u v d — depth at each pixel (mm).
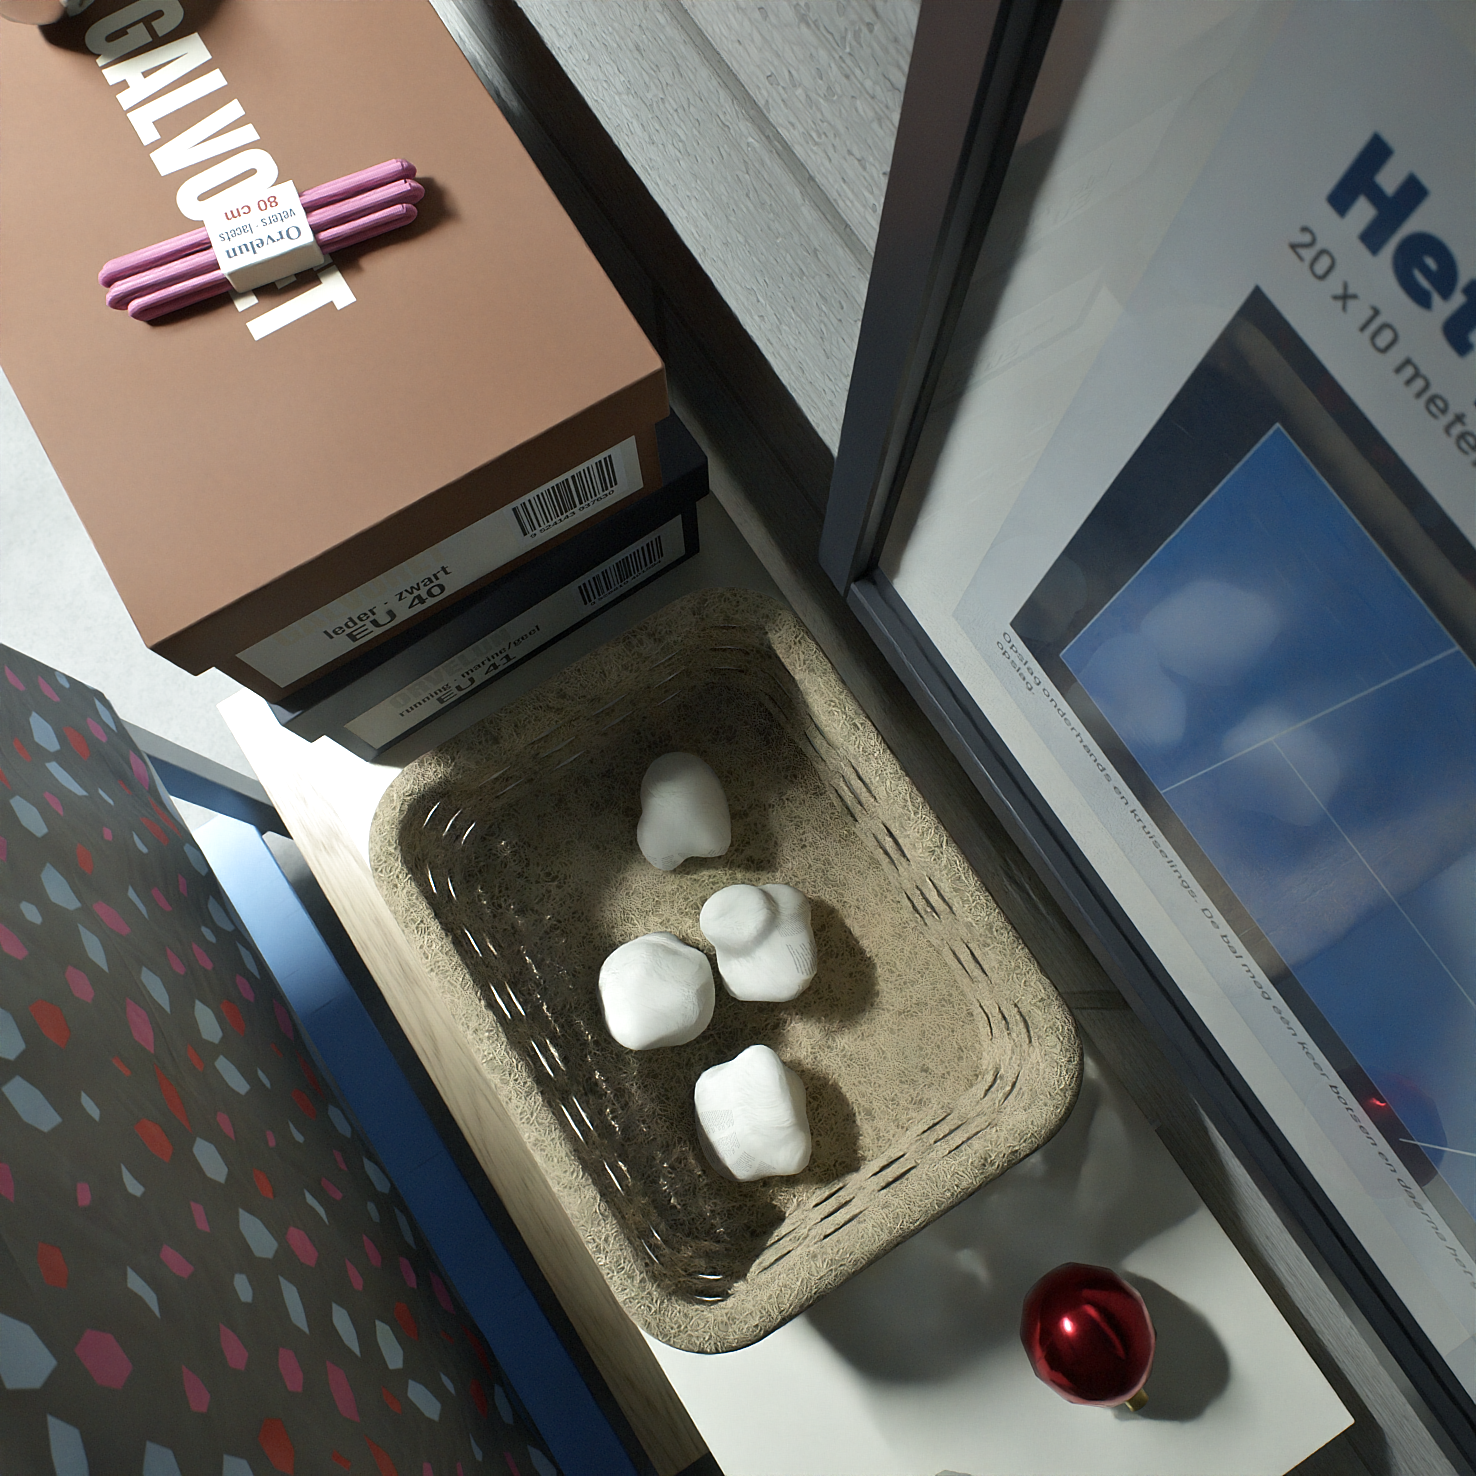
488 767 567
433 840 578
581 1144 545
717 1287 531
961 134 241
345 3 474
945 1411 581
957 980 612
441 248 452
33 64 470
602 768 639
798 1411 582
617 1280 492
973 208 267
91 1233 767
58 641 2234
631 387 441
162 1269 810
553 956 620
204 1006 1134
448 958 519
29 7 445
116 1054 932
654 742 642
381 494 432
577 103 540
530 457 447
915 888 588
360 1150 1287
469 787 579
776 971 577
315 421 438
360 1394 961
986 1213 598
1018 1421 579
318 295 448
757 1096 571
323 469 434
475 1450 1103
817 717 572
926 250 281
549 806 636
